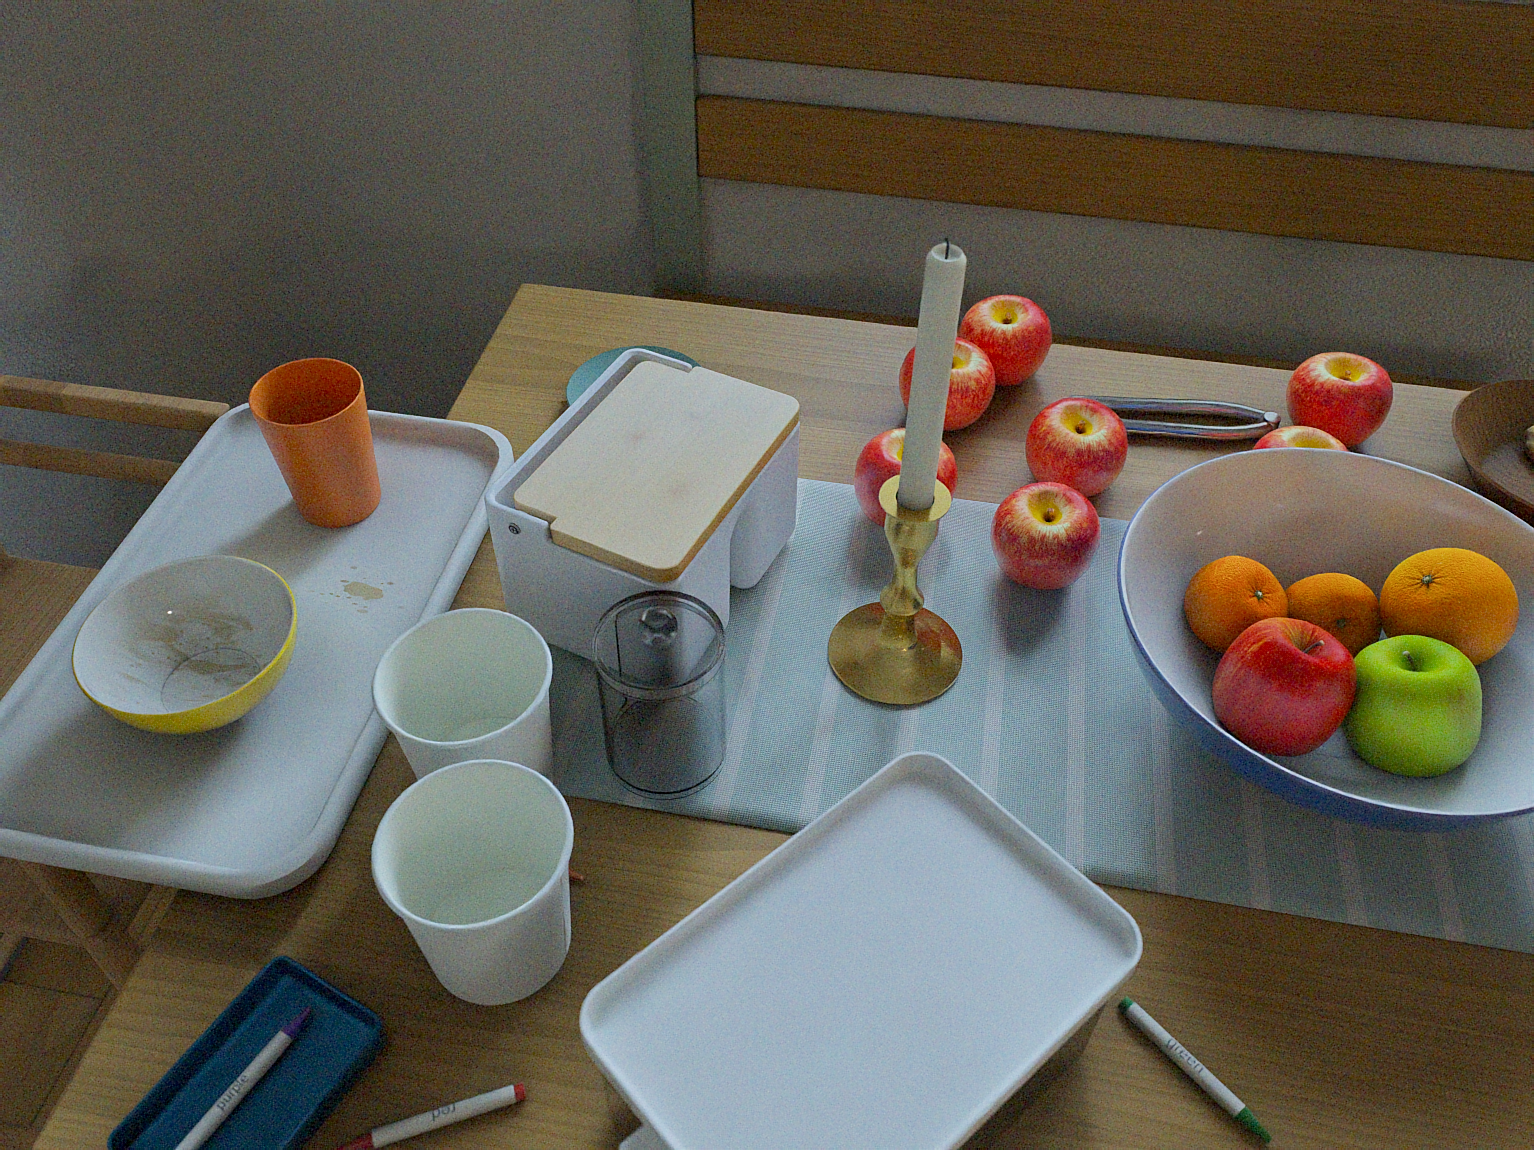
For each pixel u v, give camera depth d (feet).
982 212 4.993
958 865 2.004
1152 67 4.391
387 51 4.968
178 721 2.334
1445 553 2.513
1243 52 4.301
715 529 2.492
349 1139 2.027
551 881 1.985
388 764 2.533
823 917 1.939
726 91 4.830
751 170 4.949
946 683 2.672
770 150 4.874
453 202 5.408
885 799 2.089
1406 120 4.449
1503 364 5.050
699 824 2.443
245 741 2.509
